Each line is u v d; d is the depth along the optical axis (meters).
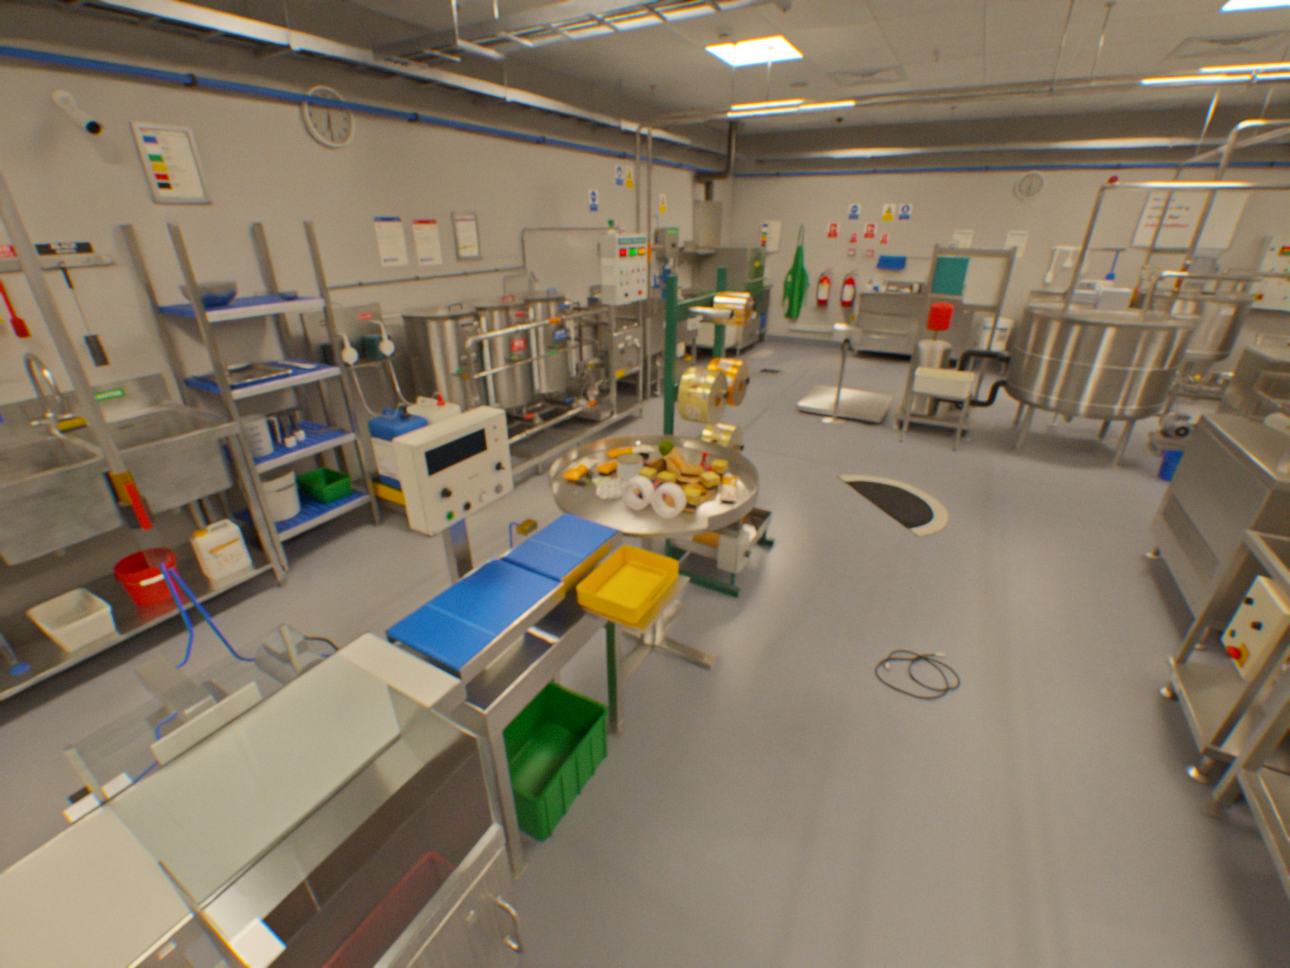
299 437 3.016
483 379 3.880
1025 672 2.280
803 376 6.716
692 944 1.415
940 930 1.436
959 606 2.681
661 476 2.029
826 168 7.418
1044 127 6.166
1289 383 3.501
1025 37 3.593
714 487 2.034
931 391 4.445
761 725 2.049
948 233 7.013
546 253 4.951
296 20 2.851
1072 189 6.249
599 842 1.658
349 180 3.291
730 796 1.793
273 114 2.864
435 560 3.059
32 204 2.182
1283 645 1.562
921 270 7.320
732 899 1.513
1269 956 1.355
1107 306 3.988
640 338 4.948
